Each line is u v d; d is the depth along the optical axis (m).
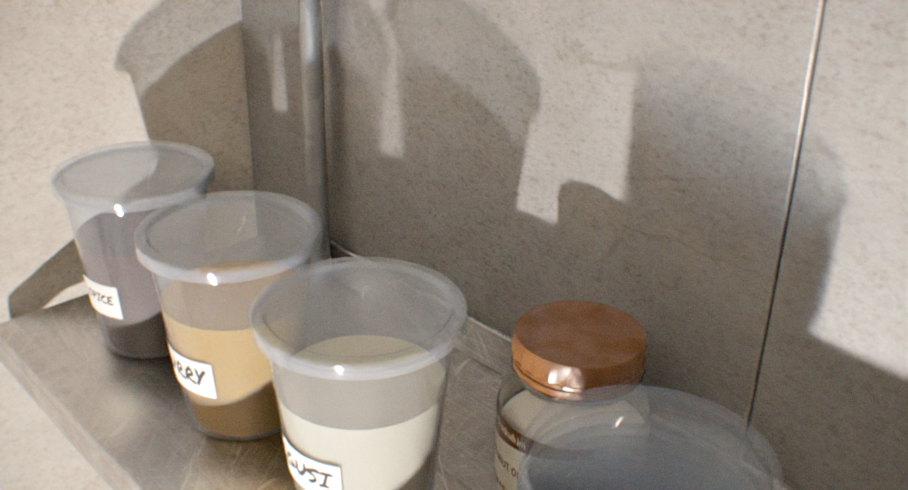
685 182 0.559
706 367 0.588
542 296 0.677
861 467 0.527
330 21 0.760
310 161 0.796
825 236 0.503
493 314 0.721
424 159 0.726
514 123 0.646
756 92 0.507
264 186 0.911
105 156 0.742
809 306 0.523
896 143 0.459
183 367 0.622
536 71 0.617
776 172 0.513
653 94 0.557
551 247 0.656
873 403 0.510
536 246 0.666
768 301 0.542
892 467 0.513
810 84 0.486
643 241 0.595
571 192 0.627
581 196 0.622
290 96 0.833
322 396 0.536
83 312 0.790
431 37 0.680
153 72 0.817
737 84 0.514
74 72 0.766
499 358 0.722
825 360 0.525
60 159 0.783
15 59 0.727
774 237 0.526
